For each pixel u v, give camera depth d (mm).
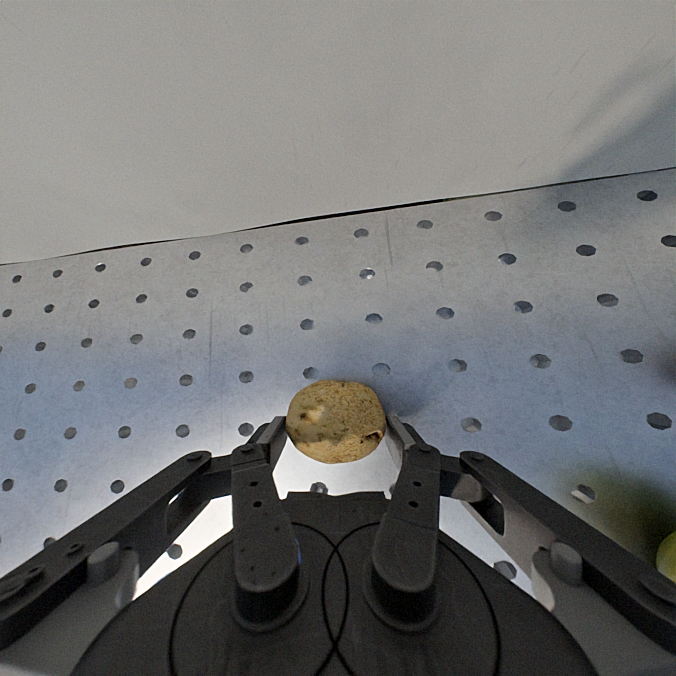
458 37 96
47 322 222
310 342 178
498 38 97
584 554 52
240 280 201
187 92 109
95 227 203
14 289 240
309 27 91
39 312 227
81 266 234
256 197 178
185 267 214
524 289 164
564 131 138
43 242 217
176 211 184
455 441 148
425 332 167
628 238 162
